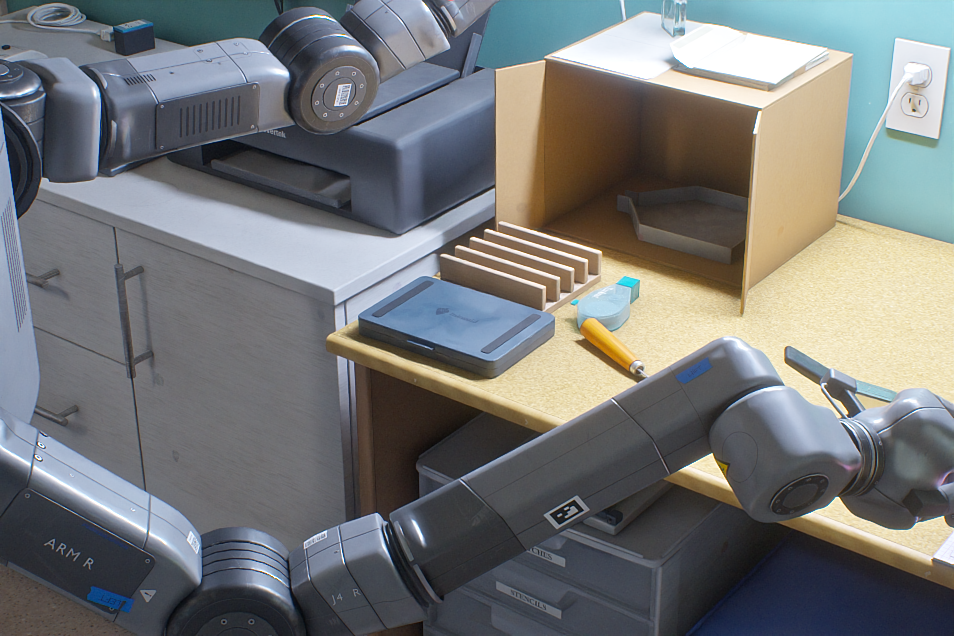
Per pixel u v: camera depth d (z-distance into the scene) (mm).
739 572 2069
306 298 2053
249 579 1245
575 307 1956
